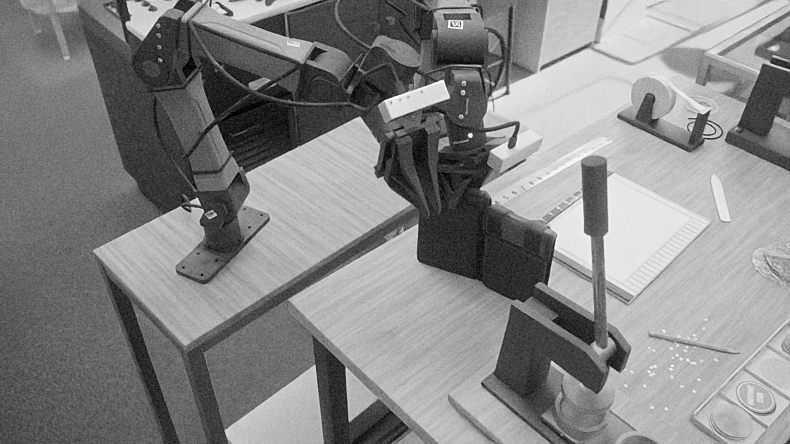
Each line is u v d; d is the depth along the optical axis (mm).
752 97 1471
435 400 1000
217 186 1130
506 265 1112
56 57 3753
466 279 1191
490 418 952
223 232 1204
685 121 1592
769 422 969
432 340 1086
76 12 3605
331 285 1177
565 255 1223
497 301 1151
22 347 2208
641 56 3816
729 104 1654
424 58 1313
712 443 948
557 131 3218
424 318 1121
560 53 3704
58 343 2223
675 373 1040
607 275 1190
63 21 4111
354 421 1741
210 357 2187
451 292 1166
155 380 1482
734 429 948
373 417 1808
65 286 2420
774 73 1411
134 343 1388
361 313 1128
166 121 2173
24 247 2573
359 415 1745
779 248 1234
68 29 4026
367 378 1036
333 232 1289
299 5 2219
